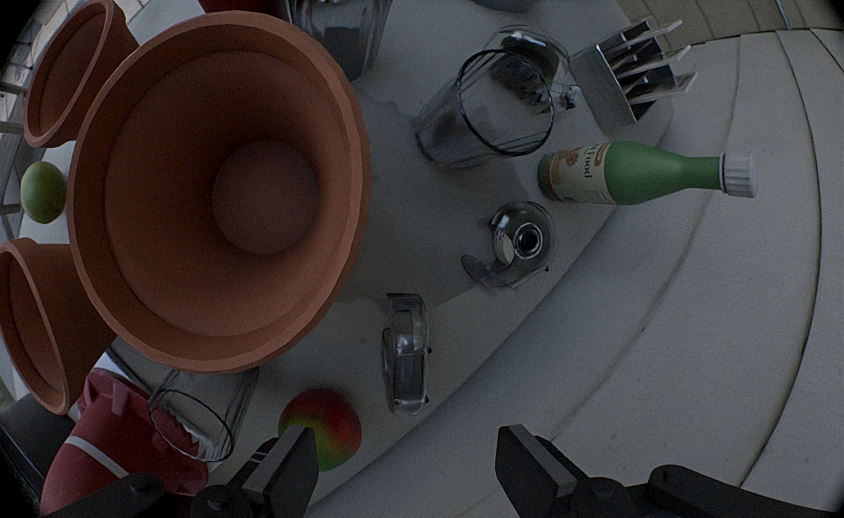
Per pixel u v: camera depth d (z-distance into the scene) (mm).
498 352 319
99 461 73
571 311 288
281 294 121
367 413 259
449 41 208
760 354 106
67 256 82
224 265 154
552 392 235
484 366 317
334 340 233
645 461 130
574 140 273
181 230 132
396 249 235
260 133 163
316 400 193
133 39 74
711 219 208
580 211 294
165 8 103
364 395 253
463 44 213
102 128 53
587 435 177
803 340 76
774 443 58
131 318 74
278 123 148
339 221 116
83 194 54
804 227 104
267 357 91
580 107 268
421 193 232
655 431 140
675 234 245
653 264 247
